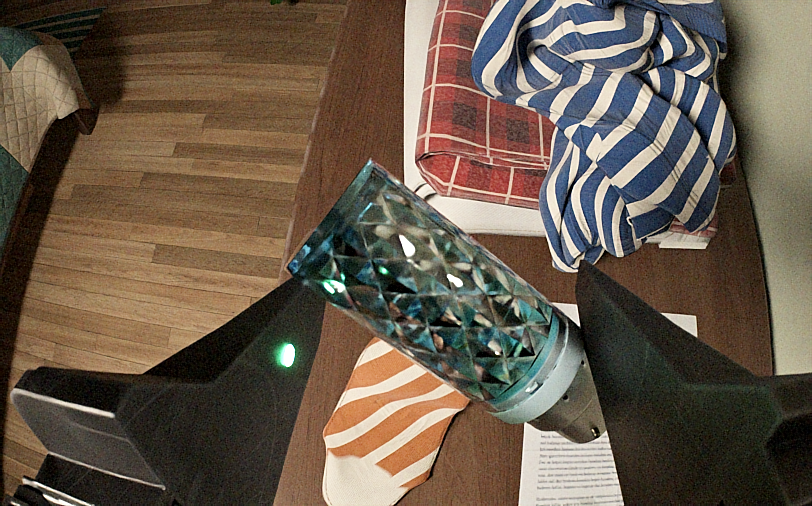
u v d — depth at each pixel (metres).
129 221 1.232
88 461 0.059
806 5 0.342
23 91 0.892
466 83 0.355
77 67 1.404
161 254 1.213
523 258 0.390
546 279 0.386
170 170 1.302
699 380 0.071
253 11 1.565
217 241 1.248
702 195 0.286
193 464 0.068
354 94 0.426
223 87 1.425
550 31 0.292
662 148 0.270
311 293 0.115
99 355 1.091
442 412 0.332
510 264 0.387
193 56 1.461
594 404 0.118
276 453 0.099
